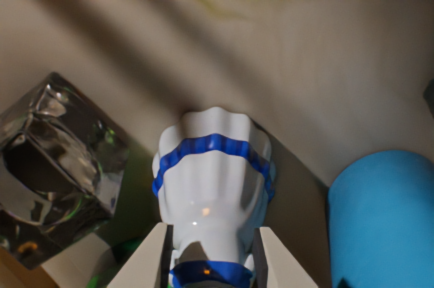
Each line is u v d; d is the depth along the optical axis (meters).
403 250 0.205
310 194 0.279
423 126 0.259
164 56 0.243
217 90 0.251
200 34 0.237
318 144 0.264
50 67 0.245
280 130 0.261
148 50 0.241
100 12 0.232
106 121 0.259
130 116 0.258
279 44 0.239
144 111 0.256
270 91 0.251
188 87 0.250
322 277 0.308
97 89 0.251
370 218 0.229
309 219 0.287
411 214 0.220
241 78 0.248
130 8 0.232
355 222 0.235
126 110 0.256
